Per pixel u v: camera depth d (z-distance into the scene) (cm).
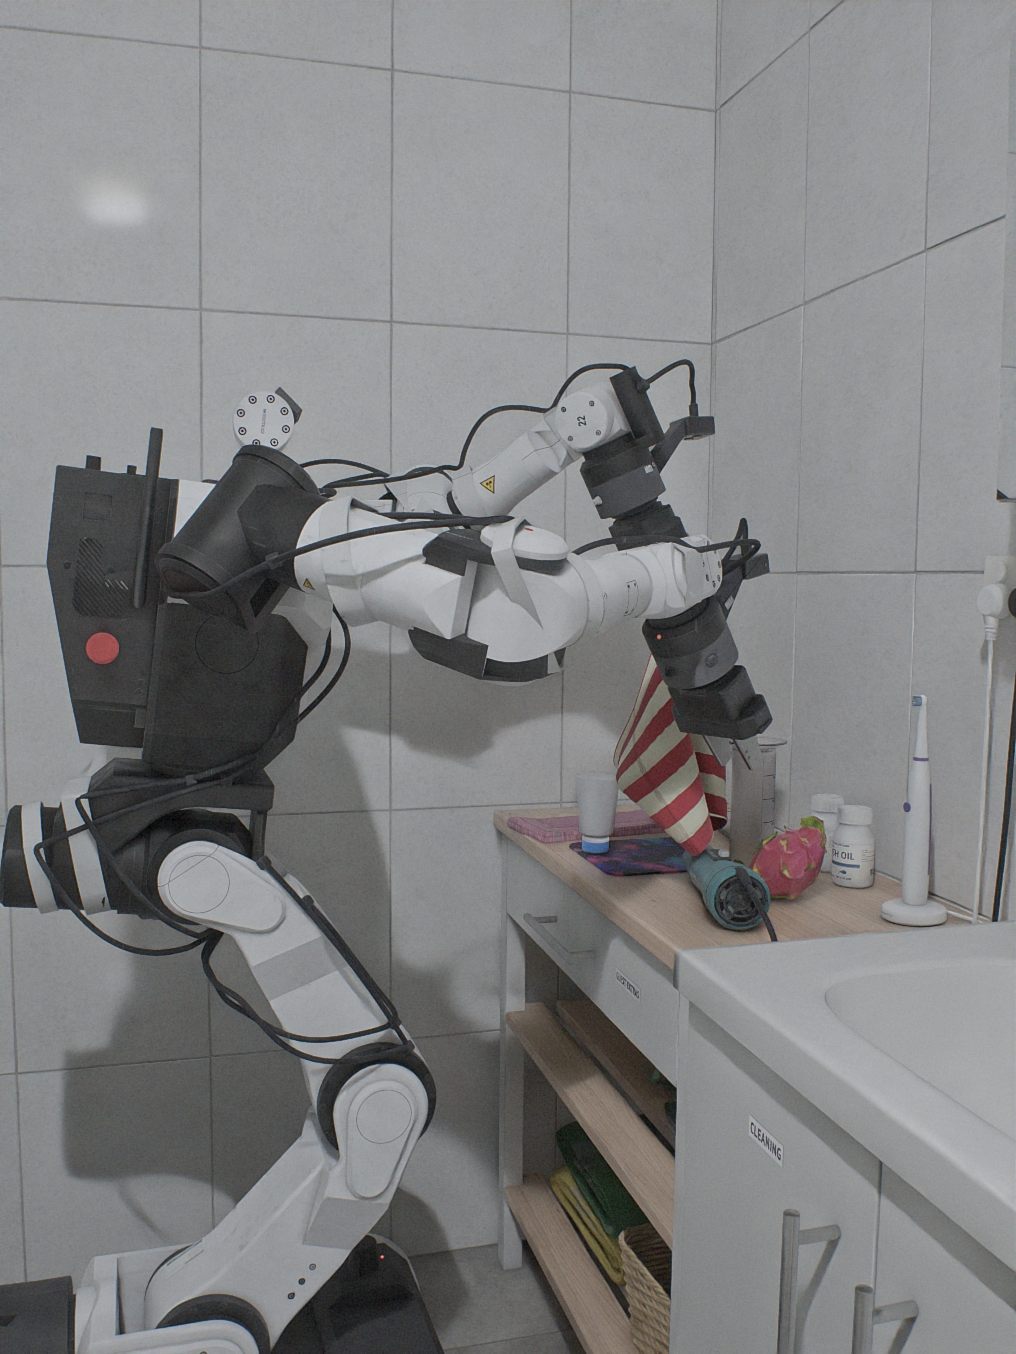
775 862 138.0
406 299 187.2
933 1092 76.1
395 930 195.8
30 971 180.6
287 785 188.9
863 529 157.3
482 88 187.5
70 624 118.5
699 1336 104.8
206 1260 137.8
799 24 170.6
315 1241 136.5
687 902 139.6
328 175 182.3
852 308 158.8
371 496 188.5
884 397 151.9
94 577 118.8
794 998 93.5
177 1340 129.0
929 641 143.5
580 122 192.3
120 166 174.1
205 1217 191.3
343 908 193.1
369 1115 132.7
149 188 175.5
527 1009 194.8
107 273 174.9
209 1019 188.9
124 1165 187.1
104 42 172.0
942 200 139.2
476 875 198.8
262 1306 135.6
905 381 147.4
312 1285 137.2
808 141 169.1
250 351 181.5
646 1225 158.0
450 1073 200.6
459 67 186.2
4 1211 182.6
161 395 178.6
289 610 121.5
